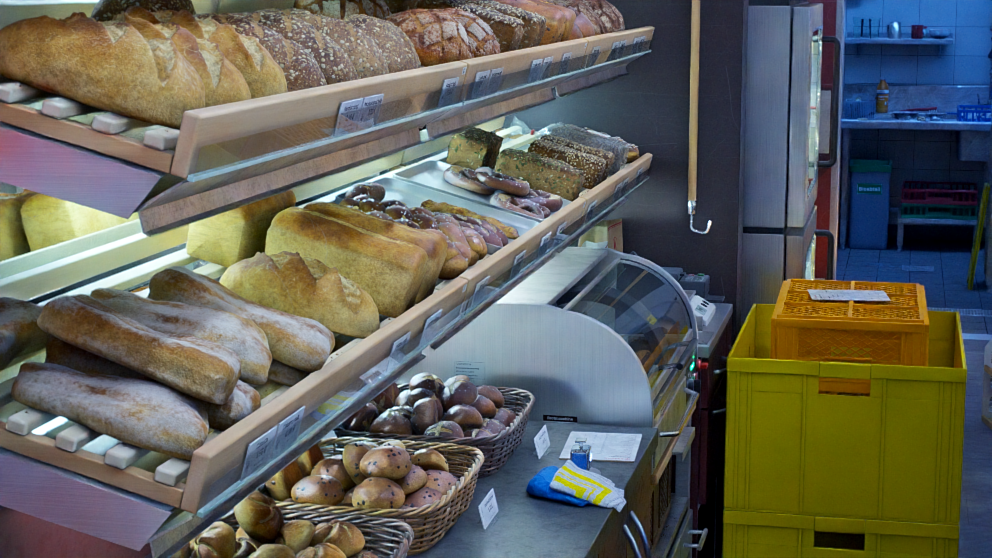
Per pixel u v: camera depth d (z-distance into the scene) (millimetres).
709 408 4700
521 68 3380
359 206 3248
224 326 2137
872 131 12696
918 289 5033
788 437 4615
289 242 2772
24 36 1915
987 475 6710
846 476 4598
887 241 12529
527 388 3857
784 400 4602
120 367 2071
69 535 2693
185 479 2135
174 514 2025
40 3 2400
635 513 3600
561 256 4483
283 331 2269
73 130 1873
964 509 6280
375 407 3520
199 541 2638
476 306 3106
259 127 2024
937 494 4551
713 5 5099
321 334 2295
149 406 1952
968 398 7936
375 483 2999
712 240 5211
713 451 4848
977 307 10121
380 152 2733
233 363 2012
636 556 3443
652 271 4580
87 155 1863
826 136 9156
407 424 3453
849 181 12699
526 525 3113
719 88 5134
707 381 4645
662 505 4373
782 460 4629
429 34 3013
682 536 4435
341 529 2759
